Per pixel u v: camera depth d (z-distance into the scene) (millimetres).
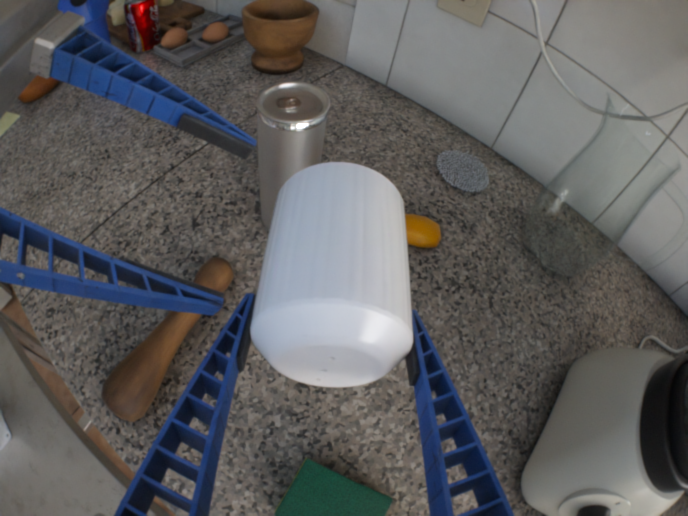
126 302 93
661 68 279
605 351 308
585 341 387
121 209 385
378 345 109
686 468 152
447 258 417
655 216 404
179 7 658
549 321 394
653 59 280
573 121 417
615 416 228
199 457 271
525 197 495
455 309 385
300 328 106
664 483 166
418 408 114
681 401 176
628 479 188
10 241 333
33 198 370
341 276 109
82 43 103
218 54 578
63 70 97
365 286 110
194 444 90
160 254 364
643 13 251
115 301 91
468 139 541
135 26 509
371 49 544
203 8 664
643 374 233
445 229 438
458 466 299
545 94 420
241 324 125
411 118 543
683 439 160
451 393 110
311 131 282
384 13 481
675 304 448
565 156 459
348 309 105
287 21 464
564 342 382
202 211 400
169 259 363
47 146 419
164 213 391
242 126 481
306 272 111
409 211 444
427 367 129
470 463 95
